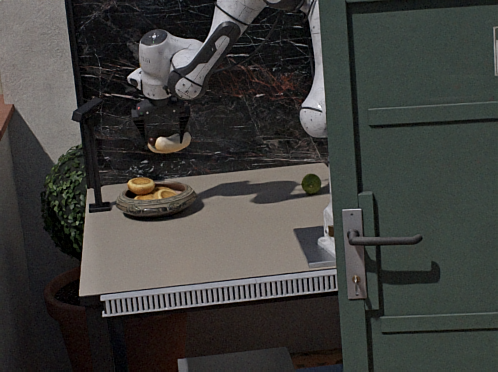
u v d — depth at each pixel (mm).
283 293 2981
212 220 3447
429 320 2711
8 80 4393
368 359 2744
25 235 4546
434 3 2531
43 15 4342
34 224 4538
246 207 3536
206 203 3606
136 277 3058
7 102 4414
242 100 3849
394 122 2599
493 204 2633
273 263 3072
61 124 4447
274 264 3065
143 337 4107
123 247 3287
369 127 2615
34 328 4592
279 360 3793
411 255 2682
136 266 3135
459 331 2718
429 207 2649
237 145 3884
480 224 2648
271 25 3797
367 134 2619
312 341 4733
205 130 3863
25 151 4466
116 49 3773
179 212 3544
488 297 2691
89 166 3839
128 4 3742
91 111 3554
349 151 2613
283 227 3336
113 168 3867
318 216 3401
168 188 3619
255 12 3146
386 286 2707
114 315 2955
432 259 2680
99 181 3609
